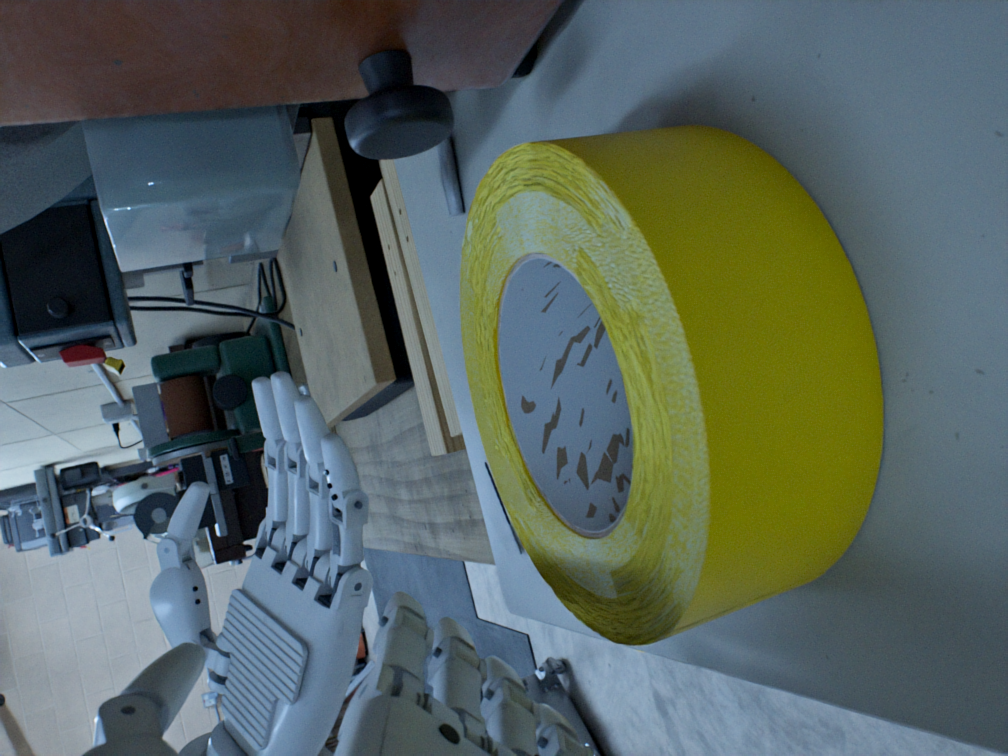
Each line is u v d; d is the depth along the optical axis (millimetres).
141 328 2049
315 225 741
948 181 159
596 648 2481
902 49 163
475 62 277
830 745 1572
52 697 6100
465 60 274
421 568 4298
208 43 226
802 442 176
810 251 182
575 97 280
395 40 250
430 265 458
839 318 179
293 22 227
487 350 267
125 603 6376
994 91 147
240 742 384
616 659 2368
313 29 232
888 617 196
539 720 247
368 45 249
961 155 156
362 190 707
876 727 1448
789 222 185
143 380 2726
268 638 377
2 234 682
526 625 3013
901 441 182
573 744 248
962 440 168
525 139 321
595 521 235
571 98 283
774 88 196
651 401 181
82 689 6172
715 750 1964
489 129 350
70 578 6281
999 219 151
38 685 6080
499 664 275
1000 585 166
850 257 185
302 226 800
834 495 185
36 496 5145
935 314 168
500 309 253
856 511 192
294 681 359
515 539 416
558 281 252
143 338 2157
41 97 231
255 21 221
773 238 181
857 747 1503
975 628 174
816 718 1594
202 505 419
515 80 319
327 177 667
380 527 1038
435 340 550
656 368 176
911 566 186
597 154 192
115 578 6385
